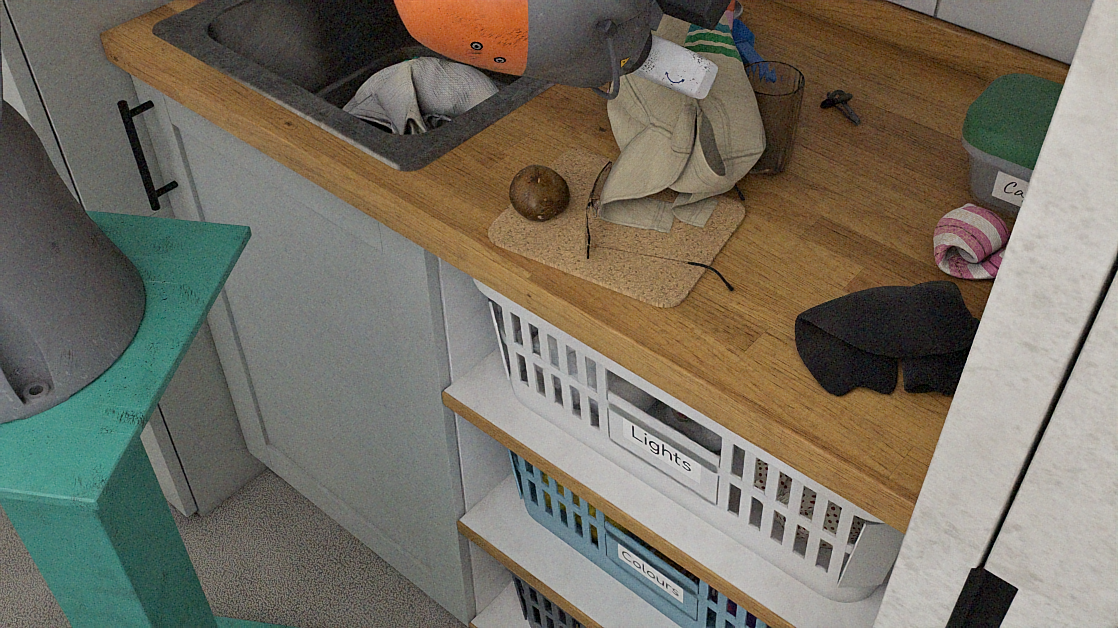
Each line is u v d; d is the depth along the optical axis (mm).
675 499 1210
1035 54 1250
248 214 1442
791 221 1107
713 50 1032
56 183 891
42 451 870
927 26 1304
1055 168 485
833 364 950
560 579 1446
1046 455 580
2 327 866
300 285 1454
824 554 1162
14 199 834
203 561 1878
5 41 1289
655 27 901
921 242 1083
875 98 1267
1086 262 500
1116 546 582
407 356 1342
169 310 985
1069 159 479
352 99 1561
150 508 1175
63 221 891
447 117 1469
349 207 1238
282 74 1521
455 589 1652
